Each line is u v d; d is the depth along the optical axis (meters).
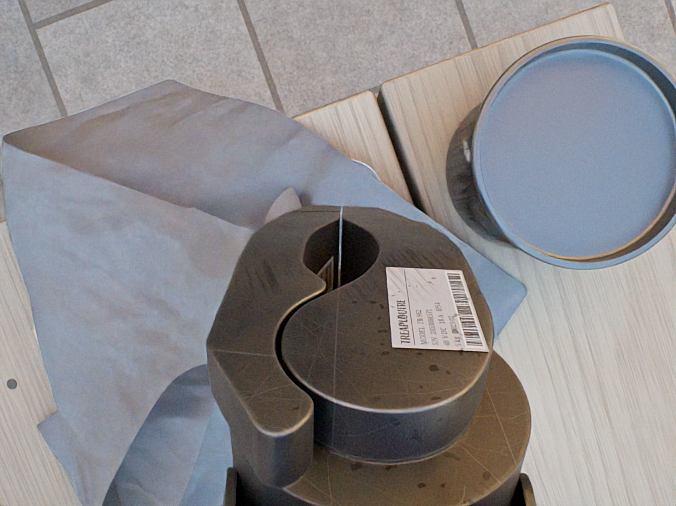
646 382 0.313
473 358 0.106
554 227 0.234
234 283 0.128
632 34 1.042
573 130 0.232
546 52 0.224
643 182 0.234
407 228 0.166
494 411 0.111
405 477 0.095
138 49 1.023
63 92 1.025
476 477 0.096
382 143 0.302
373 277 0.133
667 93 0.229
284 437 0.087
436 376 0.101
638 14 1.040
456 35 1.035
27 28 1.016
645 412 0.314
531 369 0.311
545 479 0.315
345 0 1.026
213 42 1.025
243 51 1.028
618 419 0.314
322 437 0.100
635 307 0.310
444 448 0.101
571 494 0.316
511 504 0.116
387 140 0.302
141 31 1.021
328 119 0.300
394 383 0.098
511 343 0.310
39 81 1.022
